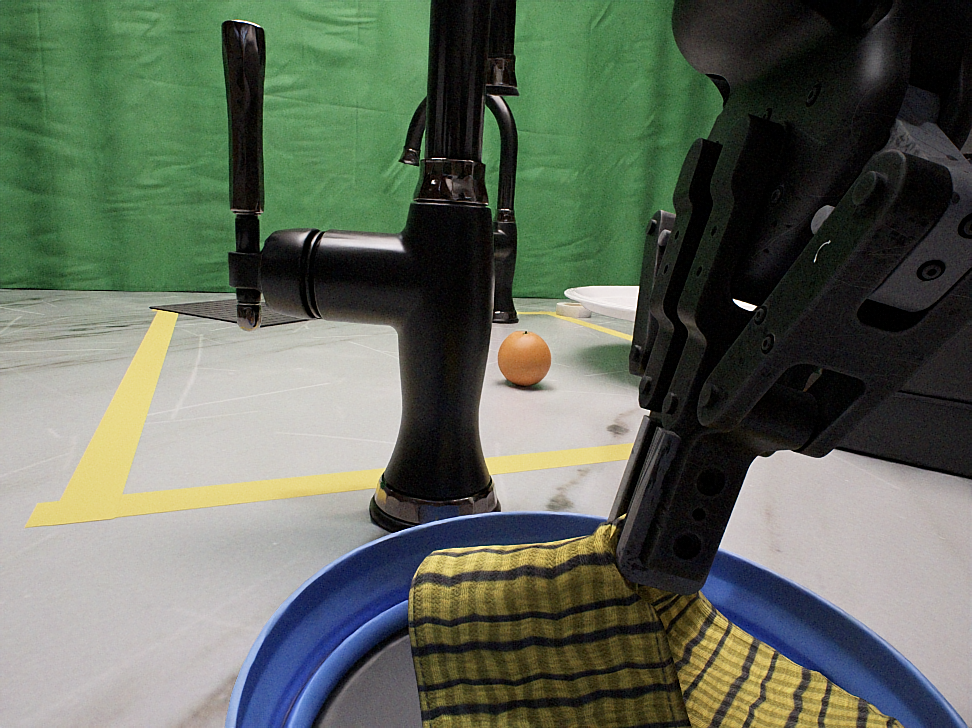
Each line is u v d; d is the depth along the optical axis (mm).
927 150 96
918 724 167
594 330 965
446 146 273
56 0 943
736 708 180
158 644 211
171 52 1024
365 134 1159
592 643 153
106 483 329
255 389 522
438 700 165
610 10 1298
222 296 1071
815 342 105
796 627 210
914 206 87
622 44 1326
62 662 200
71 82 974
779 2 120
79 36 967
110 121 1001
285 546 279
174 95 1040
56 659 201
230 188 293
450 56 265
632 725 156
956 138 105
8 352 592
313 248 286
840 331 103
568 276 1388
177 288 1103
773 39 135
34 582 241
